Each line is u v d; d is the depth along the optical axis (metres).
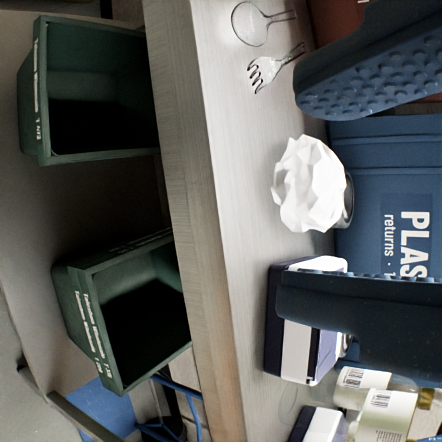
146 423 1.348
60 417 1.021
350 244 0.460
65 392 0.826
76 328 0.773
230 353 0.285
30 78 0.625
